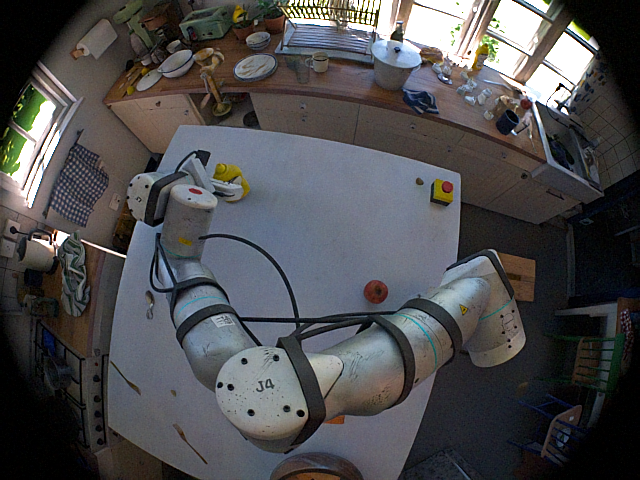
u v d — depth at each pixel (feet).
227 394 0.635
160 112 4.007
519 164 3.474
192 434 2.085
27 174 2.291
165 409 2.151
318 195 2.805
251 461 2.025
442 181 2.668
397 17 3.325
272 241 2.676
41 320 2.412
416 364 0.849
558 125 3.580
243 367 0.721
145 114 4.071
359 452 2.077
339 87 3.247
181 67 3.179
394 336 0.889
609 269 5.203
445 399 4.567
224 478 1.925
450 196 2.622
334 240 2.679
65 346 2.260
